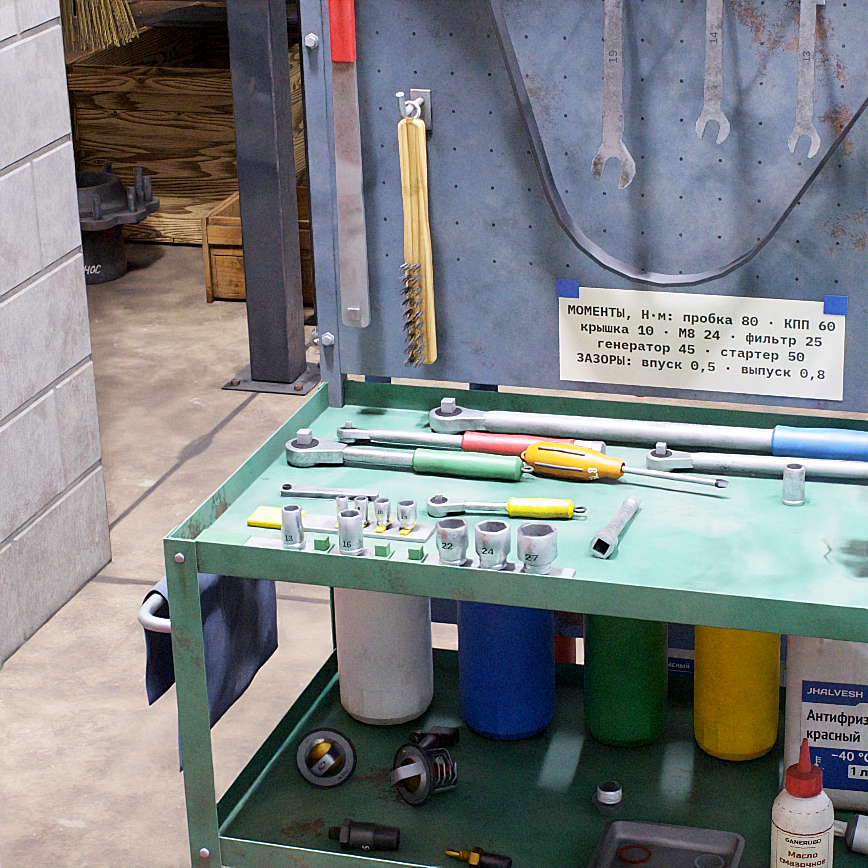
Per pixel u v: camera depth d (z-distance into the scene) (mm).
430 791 2261
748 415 2335
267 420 4750
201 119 5841
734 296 2286
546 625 2367
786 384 2302
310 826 2258
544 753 2380
